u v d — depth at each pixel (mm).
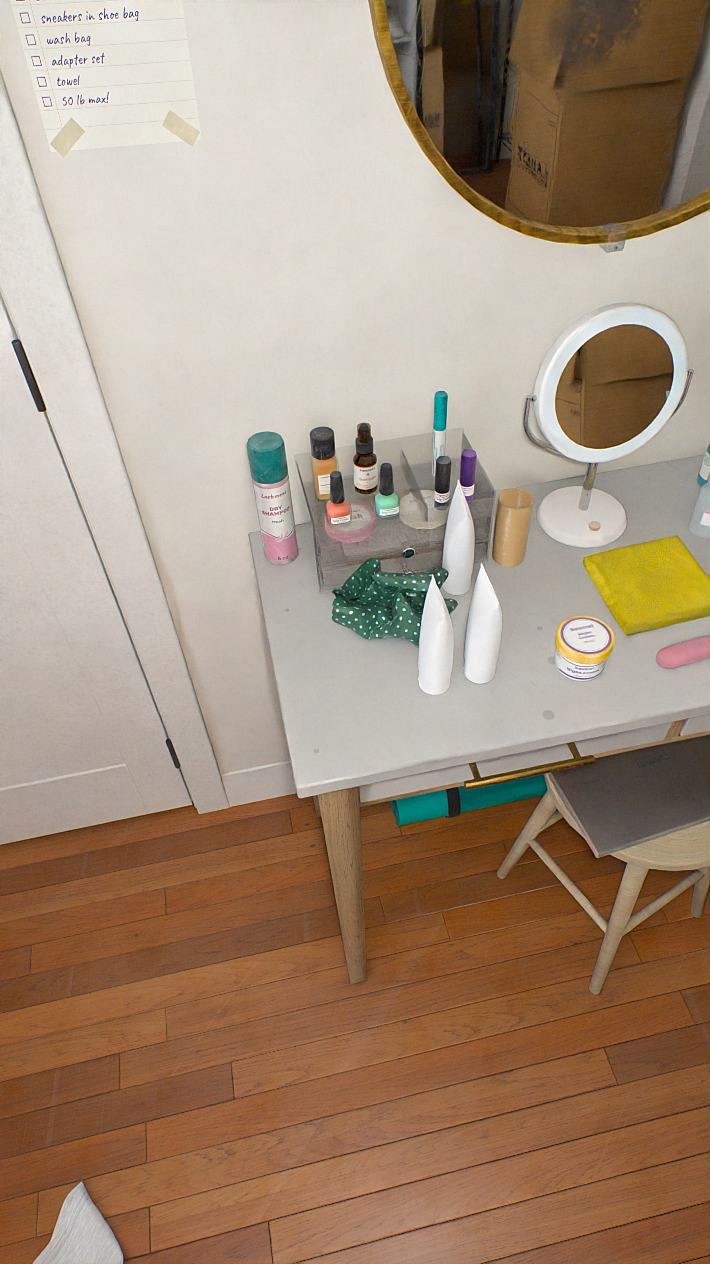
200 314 942
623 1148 1267
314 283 944
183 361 980
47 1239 1224
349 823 1007
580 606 1038
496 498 1197
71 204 832
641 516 1153
